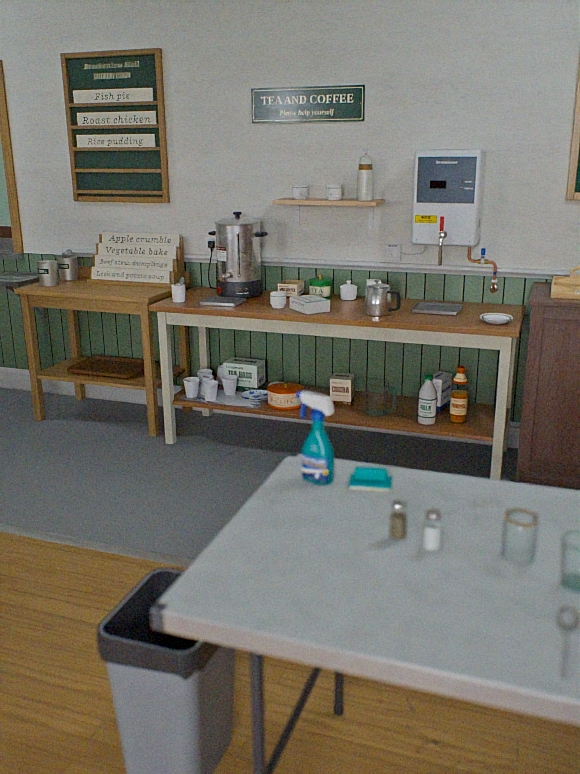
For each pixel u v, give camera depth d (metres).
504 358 3.315
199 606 1.372
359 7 3.611
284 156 3.944
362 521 1.672
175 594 1.409
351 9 3.625
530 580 1.443
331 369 4.196
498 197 3.647
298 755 1.991
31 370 4.311
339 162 3.856
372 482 1.828
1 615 2.594
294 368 4.271
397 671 1.224
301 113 3.837
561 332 3.283
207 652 1.740
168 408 3.989
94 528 3.173
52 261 4.291
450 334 3.376
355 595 1.401
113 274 4.280
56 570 2.864
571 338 3.276
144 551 2.987
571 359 3.302
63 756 1.995
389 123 3.718
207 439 4.111
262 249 4.135
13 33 4.265
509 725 2.086
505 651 1.244
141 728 1.809
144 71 4.055
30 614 2.598
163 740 1.797
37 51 4.247
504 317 3.415
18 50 4.285
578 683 1.169
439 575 1.462
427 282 3.876
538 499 1.767
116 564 2.901
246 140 3.988
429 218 3.590
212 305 3.788
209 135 4.049
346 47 3.683
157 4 3.938
